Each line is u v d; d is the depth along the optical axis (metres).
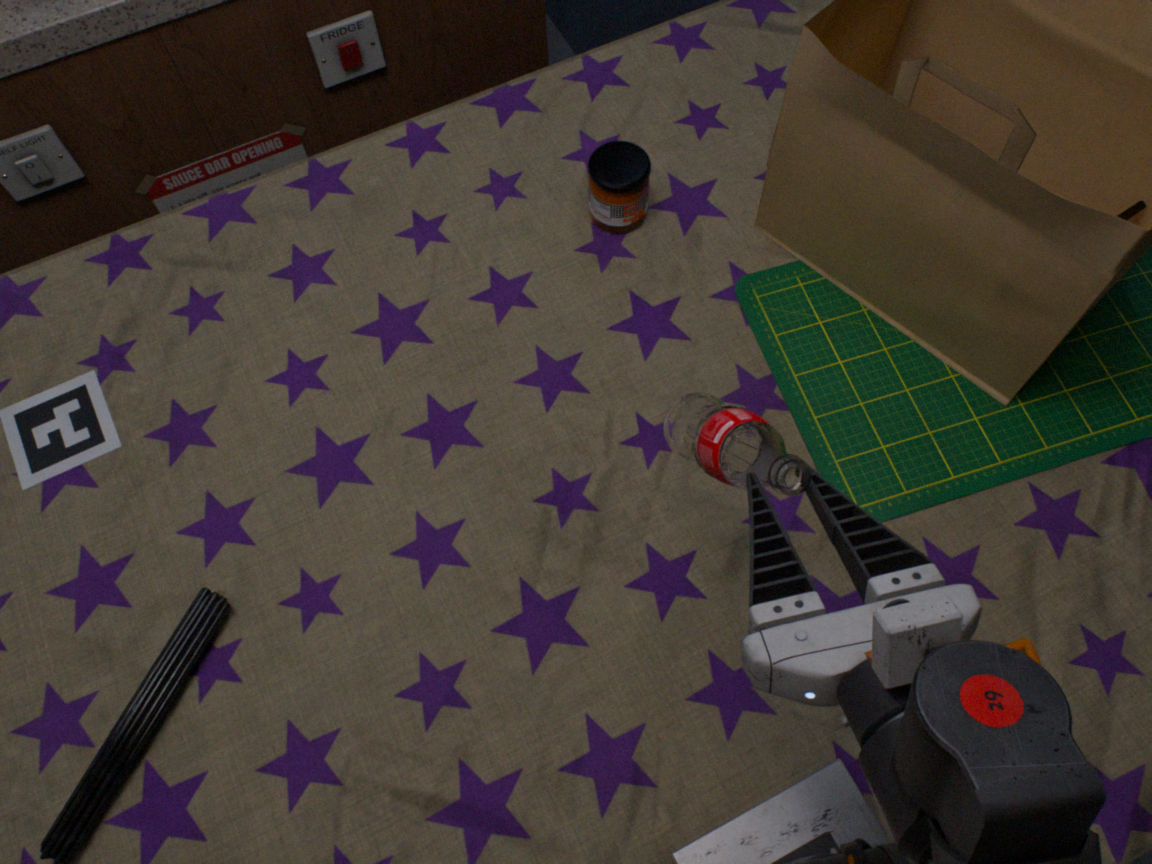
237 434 0.961
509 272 1.042
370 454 0.949
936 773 0.380
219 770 0.821
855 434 0.948
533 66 1.403
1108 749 0.818
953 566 0.890
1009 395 0.953
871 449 0.941
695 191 1.087
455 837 0.795
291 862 0.788
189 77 1.158
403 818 0.802
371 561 0.900
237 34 1.141
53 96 1.097
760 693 0.842
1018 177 0.751
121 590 0.892
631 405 0.968
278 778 0.817
